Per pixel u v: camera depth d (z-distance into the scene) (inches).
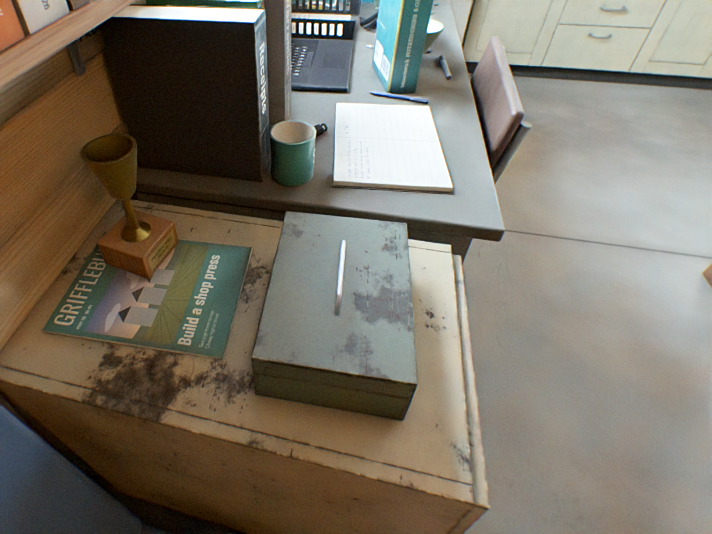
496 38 44.46
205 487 25.94
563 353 52.21
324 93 42.43
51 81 24.74
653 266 61.62
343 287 21.61
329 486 20.31
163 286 26.36
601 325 54.85
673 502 40.23
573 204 72.16
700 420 45.67
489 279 61.11
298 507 23.84
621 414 46.59
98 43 28.45
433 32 43.58
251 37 25.10
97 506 22.04
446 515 19.02
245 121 29.00
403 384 17.90
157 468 25.84
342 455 19.03
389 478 18.28
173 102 29.43
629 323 54.89
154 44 26.93
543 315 56.32
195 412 20.72
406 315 20.22
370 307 20.65
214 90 28.03
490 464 43.52
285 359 18.80
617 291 58.65
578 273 61.24
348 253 23.31
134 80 29.04
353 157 33.19
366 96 41.63
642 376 49.64
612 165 79.75
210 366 22.49
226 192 31.46
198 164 32.54
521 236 67.12
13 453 17.33
